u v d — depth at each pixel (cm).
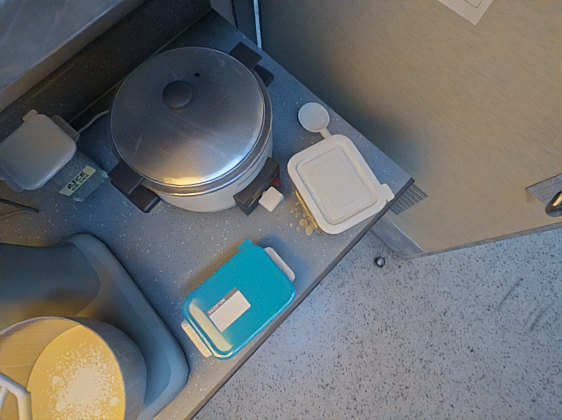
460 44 52.7
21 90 58.9
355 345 141.6
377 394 136.9
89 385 47.2
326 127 67.3
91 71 63.8
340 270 149.4
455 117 64.7
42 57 17.8
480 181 72.7
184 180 45.9
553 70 45.3
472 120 62.1
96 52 61.7
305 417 135.2
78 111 68.2
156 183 47.1
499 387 136.8
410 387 137.3
